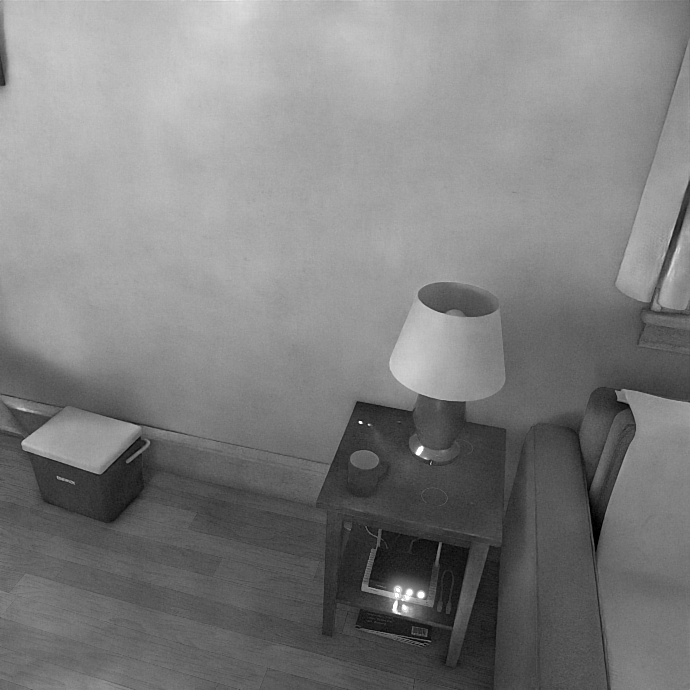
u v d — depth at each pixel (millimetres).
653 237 1483
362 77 1591
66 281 2132
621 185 1561
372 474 1544
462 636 1711
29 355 2340
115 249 2021
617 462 1540
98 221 1987
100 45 1715
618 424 1519
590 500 1643
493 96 1537
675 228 1559
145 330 2147
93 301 2144
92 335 2217
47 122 1866
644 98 1457
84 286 2123
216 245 1924
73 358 2292
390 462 1591
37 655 1738
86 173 1916
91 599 1913
